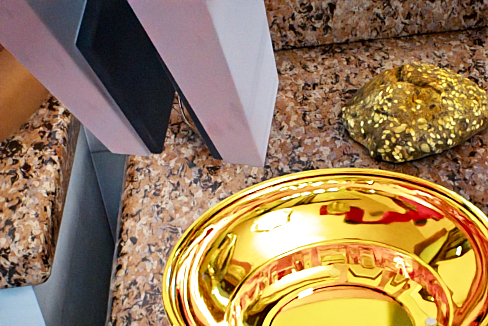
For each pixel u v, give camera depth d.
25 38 0.106
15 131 0.730
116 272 0.619
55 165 0.693
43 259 0.623
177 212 0.660
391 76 0.723
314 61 0.834
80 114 0.127
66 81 0.117
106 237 0.954
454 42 0.845
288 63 0.834
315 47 0.856
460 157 0.692
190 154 0.722
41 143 0.712
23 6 0.099
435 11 0.847
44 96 0.768
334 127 0.739
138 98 0.128
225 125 0.124
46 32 0.104
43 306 0.678
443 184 0.666
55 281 0.722
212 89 0.113
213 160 0.713
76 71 0.113
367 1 0.834
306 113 0.760
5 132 0.720
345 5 0.834
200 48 0.103
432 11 0.847
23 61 0.113
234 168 0.701
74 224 0.813
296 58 0.841
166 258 0.619
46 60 0.111
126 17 0.120
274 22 0.836
